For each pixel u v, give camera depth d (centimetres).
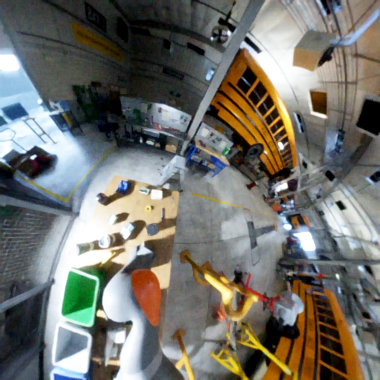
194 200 188.9
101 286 19.9
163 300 29.4
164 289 34.8
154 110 138.0
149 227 46.3
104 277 25.2
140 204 64.3
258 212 333.3
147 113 144.0
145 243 47.1
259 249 190.3
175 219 69.7
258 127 180.8
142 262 29.9
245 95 111.5
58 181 71.2
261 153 274.4
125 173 154.1
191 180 221.0
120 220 50.9
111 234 40.8
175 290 76.8
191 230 147.3
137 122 128.9
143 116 150.5
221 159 190.4
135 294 11.1
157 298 12.7
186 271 100.8
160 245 53.4
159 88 330.1
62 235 47.9
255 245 192.7
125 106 119.3
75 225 66.6
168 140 304.8
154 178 177.6
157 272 41.1
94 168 125.3
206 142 211.0
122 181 63.6
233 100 138.5
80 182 98.1
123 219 52.3
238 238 179.7
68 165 94.0
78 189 91.4
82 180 101.8
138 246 46.1
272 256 202.0
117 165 154.9
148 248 40.8
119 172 148.9
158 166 201.5
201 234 149.8
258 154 287.8
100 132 187.5
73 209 74.0
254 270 134.5
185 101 416.5
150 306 9.8
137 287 13.0
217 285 38.3
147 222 59.2
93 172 120.6
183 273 97.4
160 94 371.9
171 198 79.4
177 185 192.5
